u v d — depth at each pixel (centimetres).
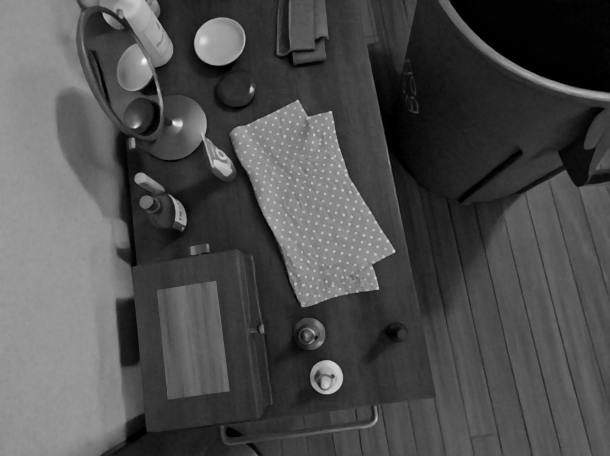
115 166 68.9
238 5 71.2
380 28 150.0
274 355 61.8
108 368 57.2
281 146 66.4
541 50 129.0
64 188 54.2
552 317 129.6
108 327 58.9
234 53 68.9
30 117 50.0
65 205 53.8
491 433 126.4
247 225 65.2
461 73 73.5
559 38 121.5
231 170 63.3
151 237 66.5
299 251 63.3
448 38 70.3
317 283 62.5
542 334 129.2
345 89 67.0
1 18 48.3
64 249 52.1
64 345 49.2
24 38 51.6
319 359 61.1
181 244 65.8
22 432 41.1
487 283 133.1
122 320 63.0
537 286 131.5
